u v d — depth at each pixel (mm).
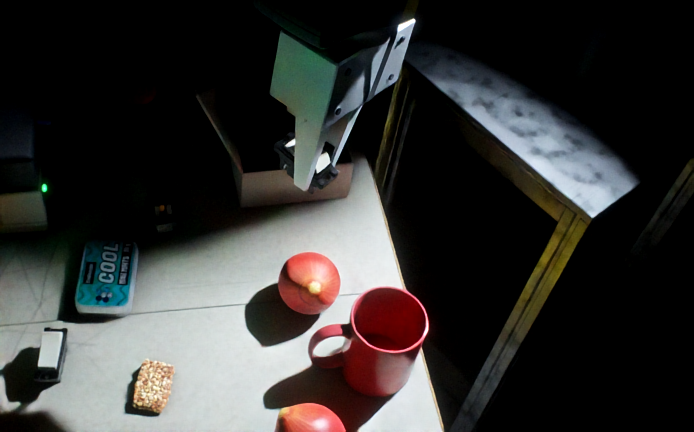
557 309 1812
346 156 1044
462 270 1845
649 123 1215
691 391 2023
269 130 1122
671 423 1959
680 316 2164
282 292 914
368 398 893
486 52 1268
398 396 900
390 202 1498
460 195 2330
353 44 606
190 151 1084
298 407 803
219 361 897
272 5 549
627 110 1227
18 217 938
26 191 913
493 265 1866
